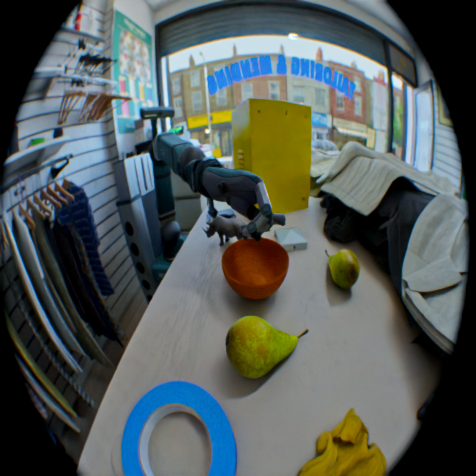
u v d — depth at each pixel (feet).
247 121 1.391
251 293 0.715
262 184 0.777
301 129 1.496
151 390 0.448
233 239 1.422
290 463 0.287
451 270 0.235
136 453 0.266
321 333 0.638
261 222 0.710
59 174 2.083
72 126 2.225
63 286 1.531
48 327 1.016
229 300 0.878
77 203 1.923
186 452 0.334
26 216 0.889
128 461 0.236
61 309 1.507
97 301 2.474
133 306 4.516
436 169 3.051
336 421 0.344
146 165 2.348
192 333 0.722
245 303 0.851
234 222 1.230
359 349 0.518
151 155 1.813
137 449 0.277
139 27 3.289
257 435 0.377
